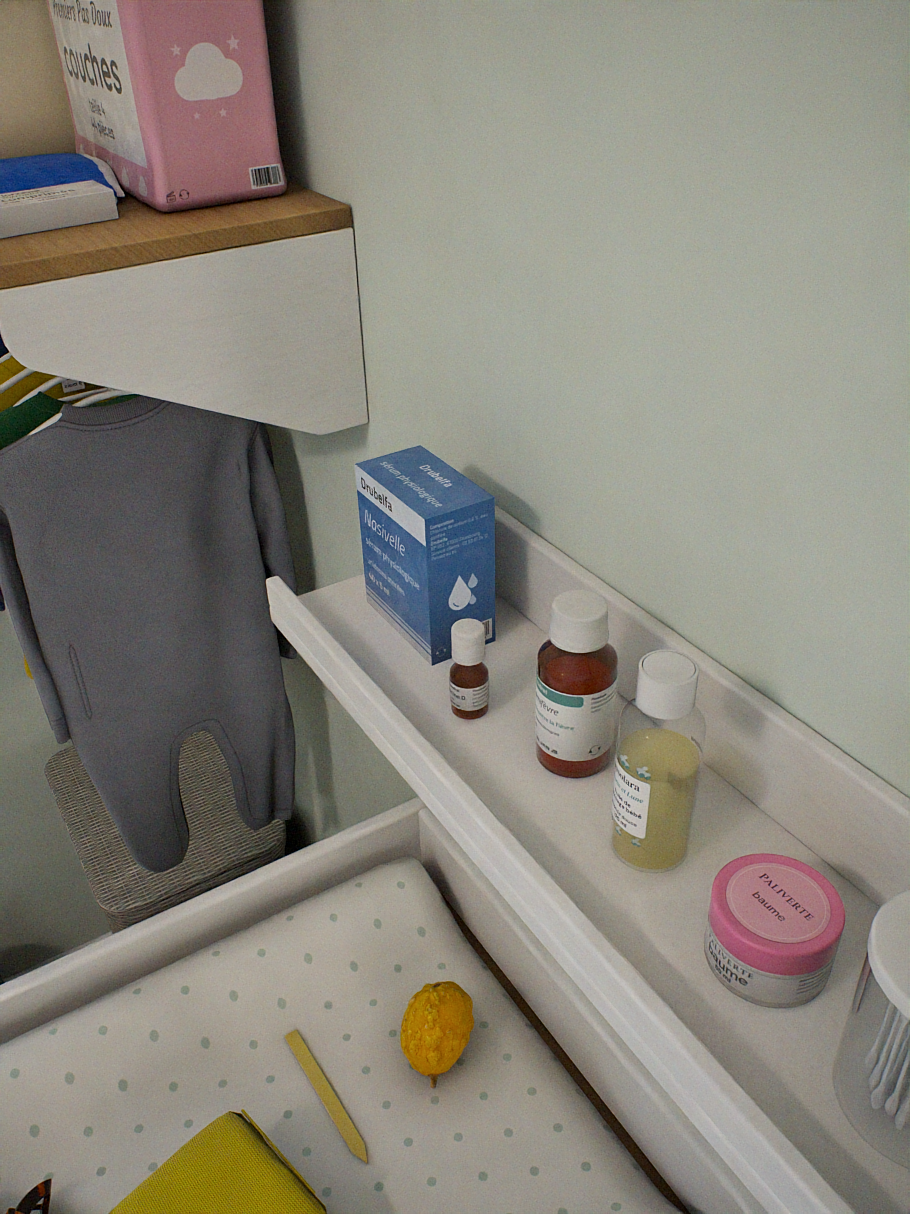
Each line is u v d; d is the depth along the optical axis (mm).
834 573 518
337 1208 798
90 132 931
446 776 606
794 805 581
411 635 752
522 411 720
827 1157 440
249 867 1564
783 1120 454
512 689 712
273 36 871
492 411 755
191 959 943
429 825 1053
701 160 508
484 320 725
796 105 451
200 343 829
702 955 527
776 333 501
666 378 580
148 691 1155
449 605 719
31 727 1759
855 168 436
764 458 534
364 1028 927
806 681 560
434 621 718
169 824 1261
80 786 1686
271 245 822
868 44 414
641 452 620
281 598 774
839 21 421
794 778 573
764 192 481
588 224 597
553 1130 844
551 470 712
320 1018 937
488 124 649
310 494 1149
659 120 524
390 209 791
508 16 600
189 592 1130
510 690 711
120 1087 876
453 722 685
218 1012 919
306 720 1459
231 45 795
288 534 1263
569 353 651
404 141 742
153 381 823
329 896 996
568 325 643
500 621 781
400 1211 795
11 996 902
